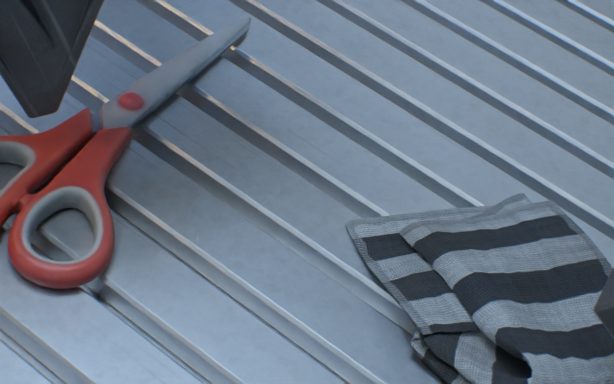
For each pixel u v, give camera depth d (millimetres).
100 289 446
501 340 429
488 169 532
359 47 582
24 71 441
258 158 507
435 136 542
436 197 511
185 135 509
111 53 541
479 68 589
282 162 521
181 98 527
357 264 472
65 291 433
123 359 415
